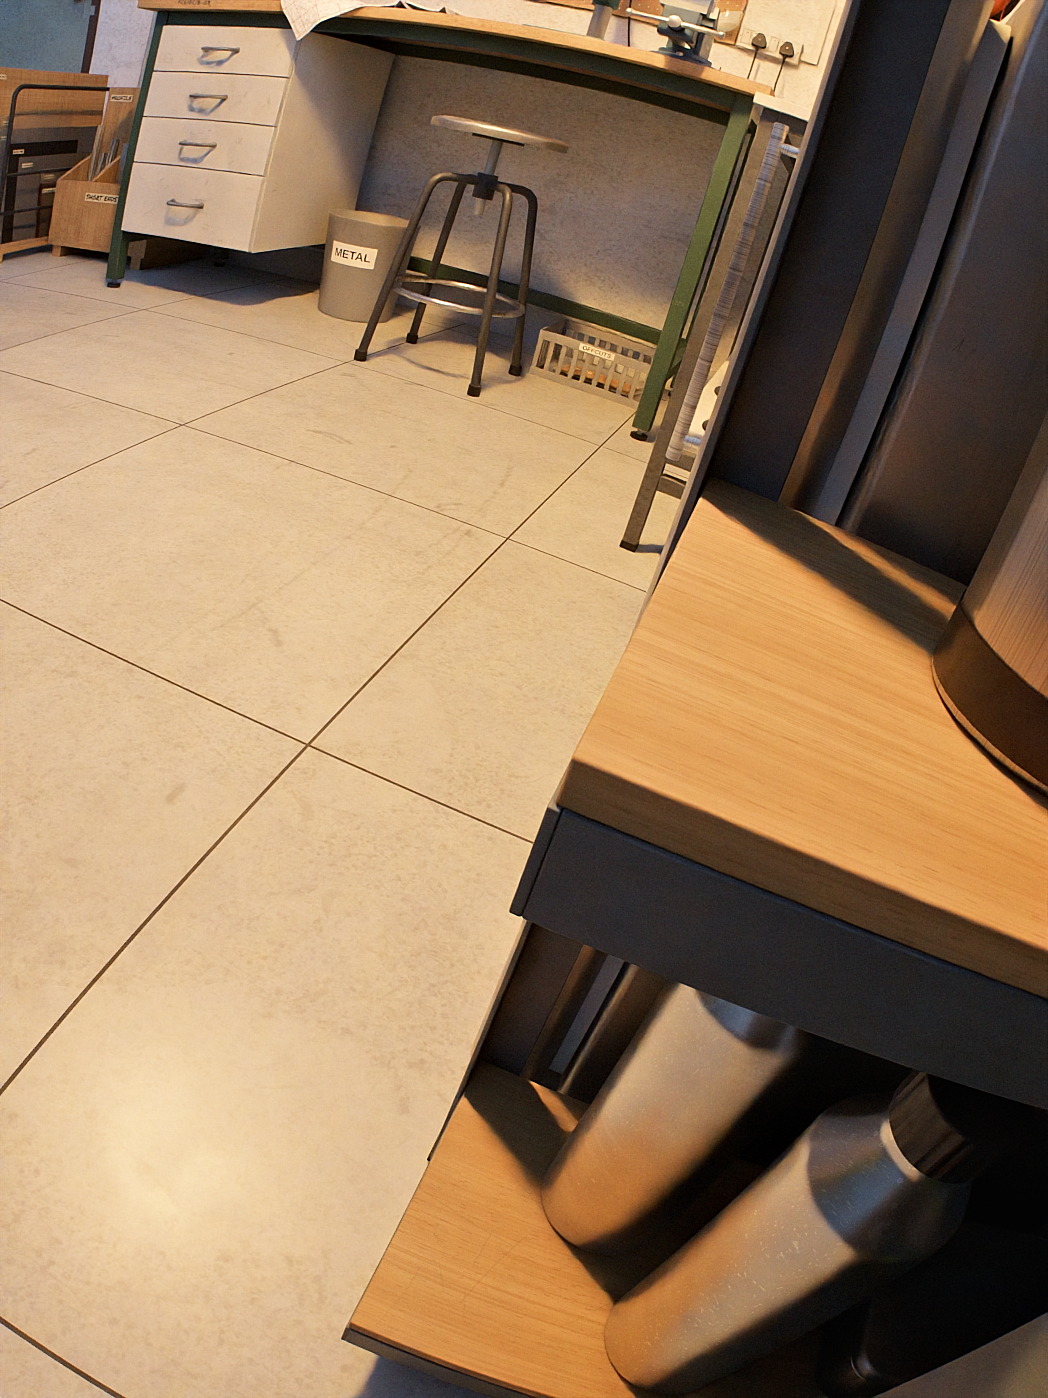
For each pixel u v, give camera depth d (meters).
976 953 0.156
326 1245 0.492
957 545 0.327
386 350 2.093
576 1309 0.404
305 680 0.959
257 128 1.814
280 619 1.041
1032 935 0.153
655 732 0.177
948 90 0.242
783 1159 0.297
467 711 0.987
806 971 0.170
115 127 2.301
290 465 1.402
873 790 0.180
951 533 0.325
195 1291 0.438
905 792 0.182
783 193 2.044
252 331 2.006
